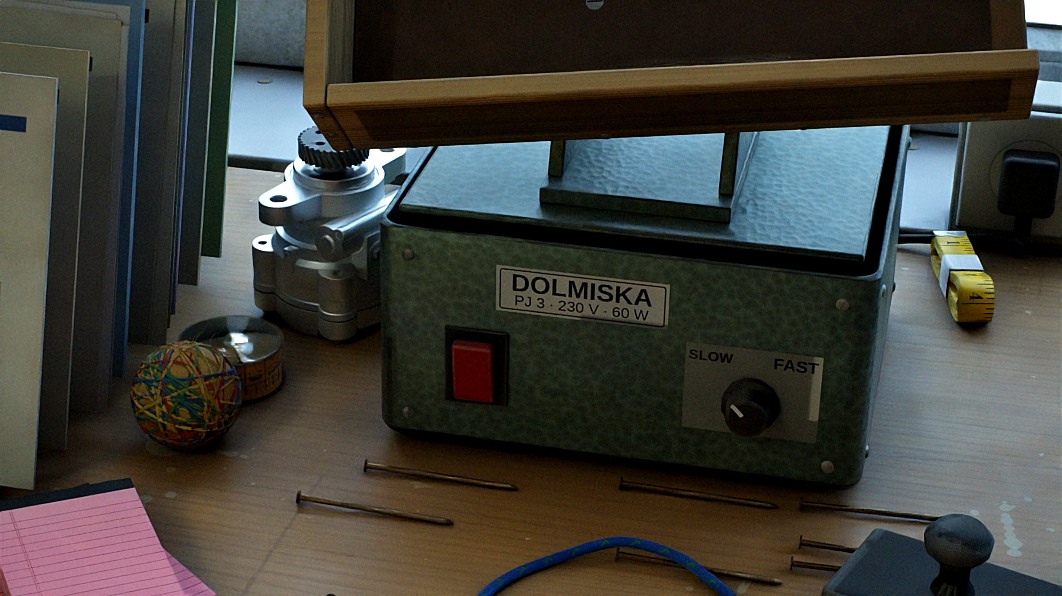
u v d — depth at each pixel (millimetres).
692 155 1171
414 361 1157
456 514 1126
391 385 1167
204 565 1080
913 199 1493
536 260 1114
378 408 1222
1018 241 1399
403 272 1134
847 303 1086
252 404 1224
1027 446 1200
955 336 1314
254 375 1221
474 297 1132
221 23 1338
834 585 1006
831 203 1141
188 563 1081
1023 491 1158
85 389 1186
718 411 1129
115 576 1026
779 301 1095
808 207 1136
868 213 1130
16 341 1107
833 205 1139
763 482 1161
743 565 1090
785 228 1112
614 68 1120
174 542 1098
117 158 1164
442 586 1068
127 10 1152
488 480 1157
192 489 1143
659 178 1143
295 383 1246
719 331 1109
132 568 1033
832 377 1107
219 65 1342
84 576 1026
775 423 1125
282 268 1289
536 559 1091
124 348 1218
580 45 1127
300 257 1279
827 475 1132
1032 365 1283
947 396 1248
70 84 1124
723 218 1114
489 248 1117
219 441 1187
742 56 1112
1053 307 1351
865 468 1175
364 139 1125
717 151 1177
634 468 1171
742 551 1101
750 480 1162
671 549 1082
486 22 1138
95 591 1015
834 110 1081
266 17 1675
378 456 1176
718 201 1118
